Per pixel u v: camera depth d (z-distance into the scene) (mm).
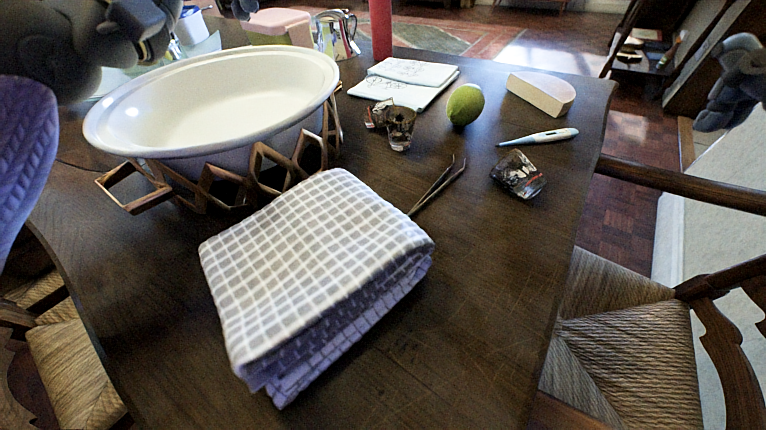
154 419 196
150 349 230
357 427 187
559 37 2922
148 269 286
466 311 236
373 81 563
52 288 641
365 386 203
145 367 221
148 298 263
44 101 173
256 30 527
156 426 194
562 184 336
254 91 467
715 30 1639
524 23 3345
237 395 204
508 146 396
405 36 3247
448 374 205
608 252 1110
